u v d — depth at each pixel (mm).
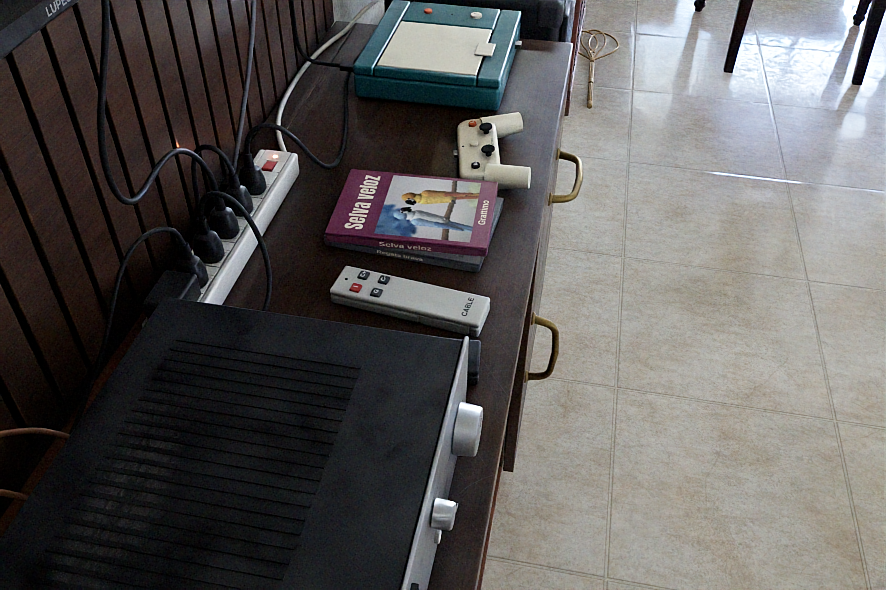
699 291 1859
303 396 631
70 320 776
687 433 1556
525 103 1221
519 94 1242
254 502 560
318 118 1183
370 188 1004
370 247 948
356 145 1130
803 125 2412
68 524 546
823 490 1464
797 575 1341
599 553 1367
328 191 1047
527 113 1199
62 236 740
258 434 603
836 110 2480
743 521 1415
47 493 563
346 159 1103
